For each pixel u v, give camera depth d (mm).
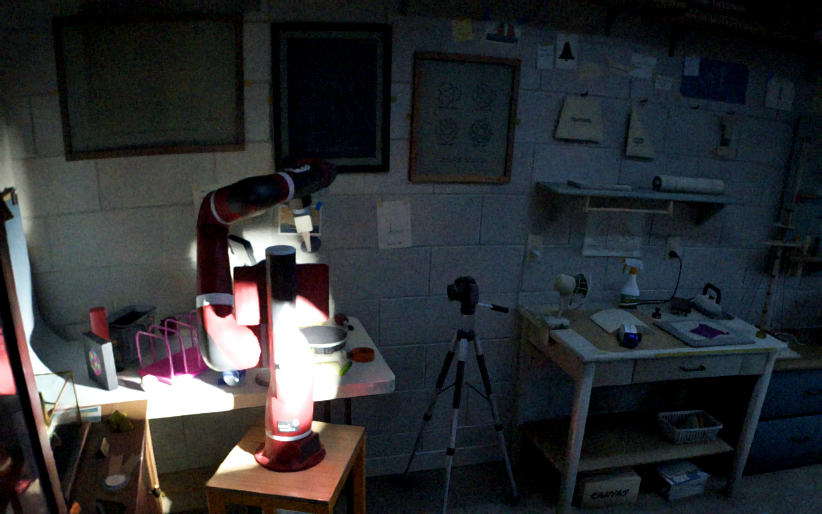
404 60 2253
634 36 2431
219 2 1977
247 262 2303
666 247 2958
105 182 2153
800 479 3252
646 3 2136
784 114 2787
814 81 2745
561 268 2863
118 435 1679
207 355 1852
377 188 2466
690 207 2895
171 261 2368
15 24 1813
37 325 2165
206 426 2732
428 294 2748
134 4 1899
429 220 2589
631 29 2413
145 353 2278
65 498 1396
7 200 1896
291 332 1806
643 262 2968
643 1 2118
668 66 2531
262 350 1863
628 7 2239
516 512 2898
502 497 2992
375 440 3012
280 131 2241
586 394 2516
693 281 3100
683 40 2490
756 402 2821
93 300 2340
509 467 2861
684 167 2786
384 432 3006
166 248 2336
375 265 2616
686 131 2702
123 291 2361
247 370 2180
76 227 2194
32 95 1936
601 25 2375
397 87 2296
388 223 2545
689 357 2583
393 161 2431
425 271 2691
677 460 3167
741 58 2595
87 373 2122
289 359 1833
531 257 2790
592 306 2918
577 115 2513
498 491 3032
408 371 2892
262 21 2052
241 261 2346
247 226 2391
